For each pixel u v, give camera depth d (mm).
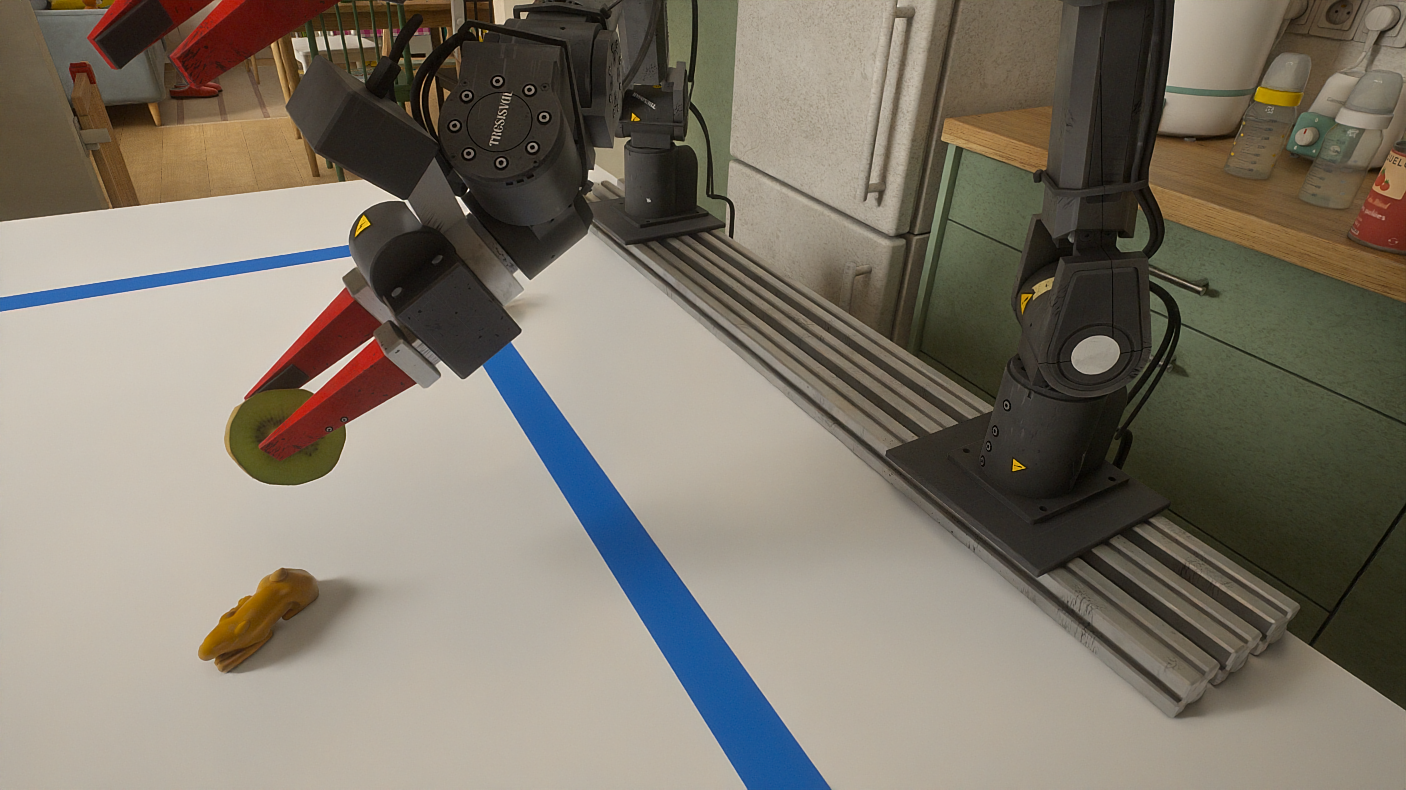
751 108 1774
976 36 1340
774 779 389
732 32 1933
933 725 418
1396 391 922
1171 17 364
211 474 569
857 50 1434
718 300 789
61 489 549
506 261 427
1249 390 1067
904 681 441
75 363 688
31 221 957
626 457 606
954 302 1502
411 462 590
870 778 391
